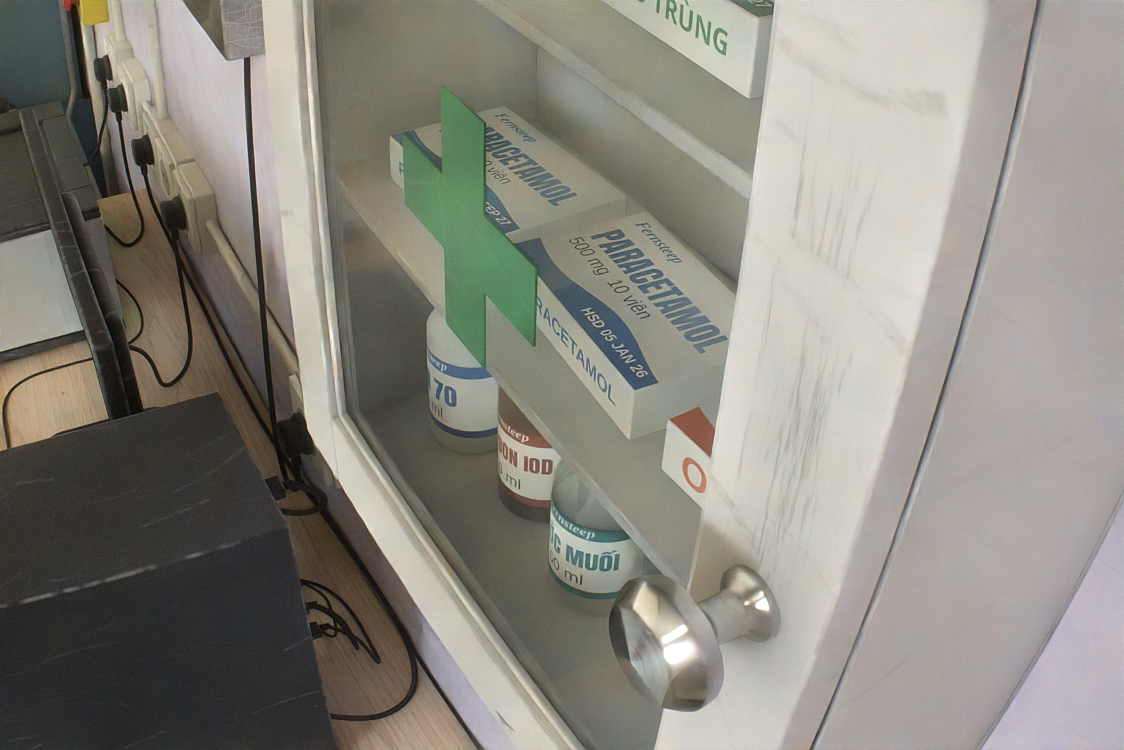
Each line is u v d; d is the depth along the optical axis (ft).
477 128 1.100
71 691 2.474
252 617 2.668
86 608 2.382
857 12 0.588
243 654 2.716
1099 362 0.785
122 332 3.417
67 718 2.509
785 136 0.666
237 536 2.544
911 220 0.589
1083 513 0.947
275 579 2.645
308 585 3.378
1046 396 0.754
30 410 4.524
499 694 1.427
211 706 2.752
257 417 4.592
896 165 0.590
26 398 4.588
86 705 2.522
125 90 5.580
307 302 1.747
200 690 2.701
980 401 0.695
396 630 3.698
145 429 2.839
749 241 0.722
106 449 2.759
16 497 2.568
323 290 1.691
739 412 0.775
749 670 0.840
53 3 7.864
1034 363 0.715
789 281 0.695
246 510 2.620
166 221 4.661
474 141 1.113
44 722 2.475
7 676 2.345
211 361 4.909
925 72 0.555
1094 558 1.058
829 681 0.798
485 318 1.200
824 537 0.718
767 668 0.815
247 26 2.986
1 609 2.253
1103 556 1.051
